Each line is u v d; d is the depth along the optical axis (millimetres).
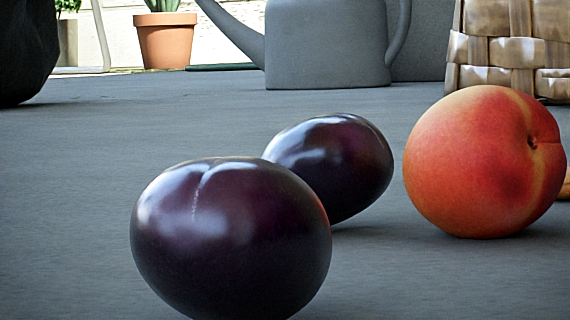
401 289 336
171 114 1301
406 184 417
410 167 412
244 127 1049
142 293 343
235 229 268
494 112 404
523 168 400
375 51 1868
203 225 269
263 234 269
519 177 400
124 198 569
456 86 1300
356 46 1859
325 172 428
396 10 2047
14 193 601
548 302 310
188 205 272
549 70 1154
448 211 405
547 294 320
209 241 268
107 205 545
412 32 2037
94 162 761
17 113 1433
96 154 821
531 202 404
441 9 2017
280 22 1890
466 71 1278
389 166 440
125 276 370
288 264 273
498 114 404
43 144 926
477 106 406
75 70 3988
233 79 2640
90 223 488
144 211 276
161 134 997
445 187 401
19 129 1122
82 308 324
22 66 1575
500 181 398
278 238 270
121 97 1830
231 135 959
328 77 1858
